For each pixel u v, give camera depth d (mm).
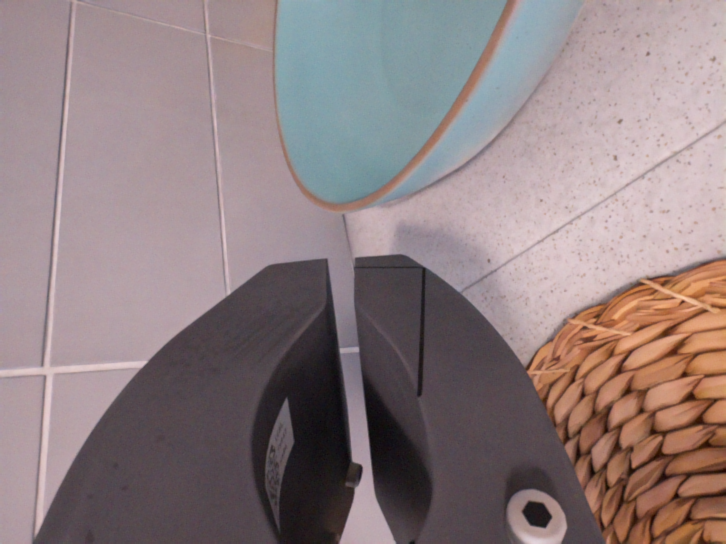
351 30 372
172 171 358
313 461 98
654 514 175
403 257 112
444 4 283
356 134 350
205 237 347
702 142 168
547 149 227
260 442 68
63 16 374
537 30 166
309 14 375
